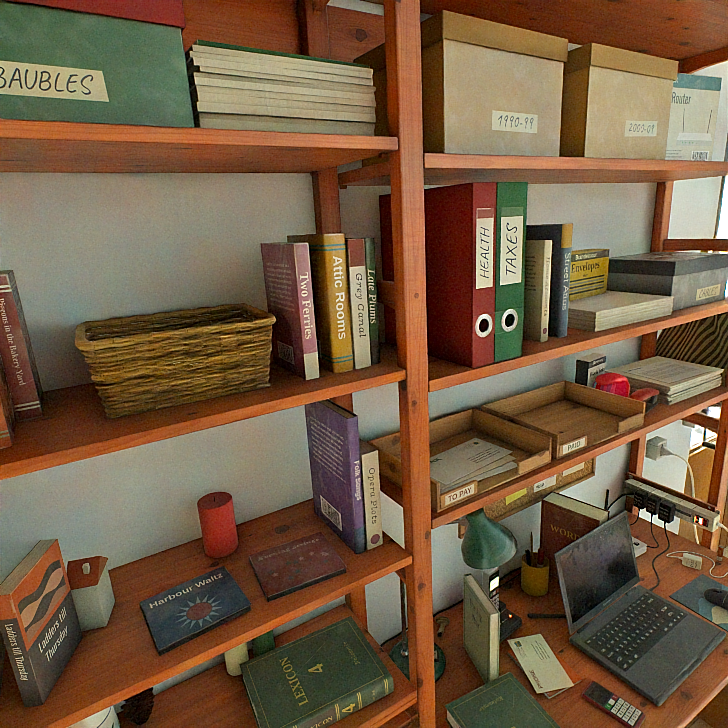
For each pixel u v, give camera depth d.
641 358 1.724
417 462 0.873
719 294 1.406
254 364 0.741
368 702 0.971
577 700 1.161
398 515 1.306
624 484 1.815
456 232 0.874
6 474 0.553
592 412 1.366
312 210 1.008
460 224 0.862
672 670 1.202
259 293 0.985
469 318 0.888
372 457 0.898
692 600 1.432
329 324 0.798
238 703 0.996
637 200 1.567
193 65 0.608
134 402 0.673
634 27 1.173
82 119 0.550
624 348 1.699
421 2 0.975
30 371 0.672
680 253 1.464
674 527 2.194
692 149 1.303
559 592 1.495
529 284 1.064
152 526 0.969
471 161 0.802
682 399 1.430
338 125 0.726
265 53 0.650
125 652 0.738
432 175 0.887
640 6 1.053
